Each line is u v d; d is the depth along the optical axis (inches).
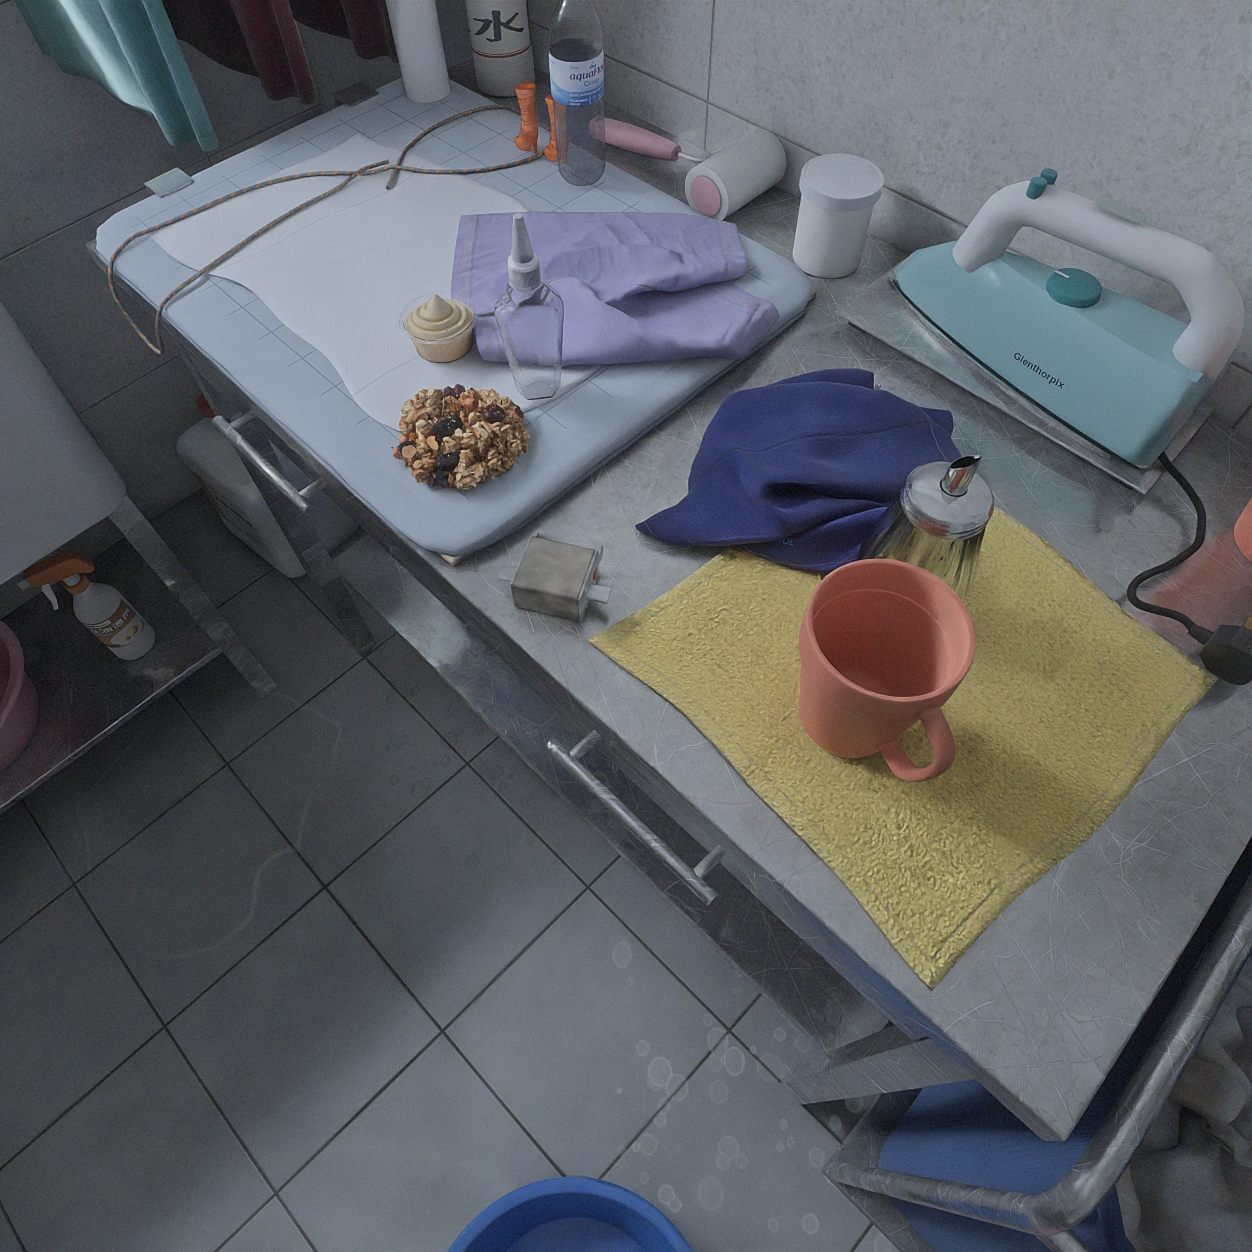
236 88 52.77
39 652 53.45
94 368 57.28
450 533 24.09
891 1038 26.74
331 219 32.03
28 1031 48.22
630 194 32.66
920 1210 32.93
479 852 53.73
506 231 31.27
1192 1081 29.27
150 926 51.43
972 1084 32.67
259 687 58.80
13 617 54.89
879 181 28.66
